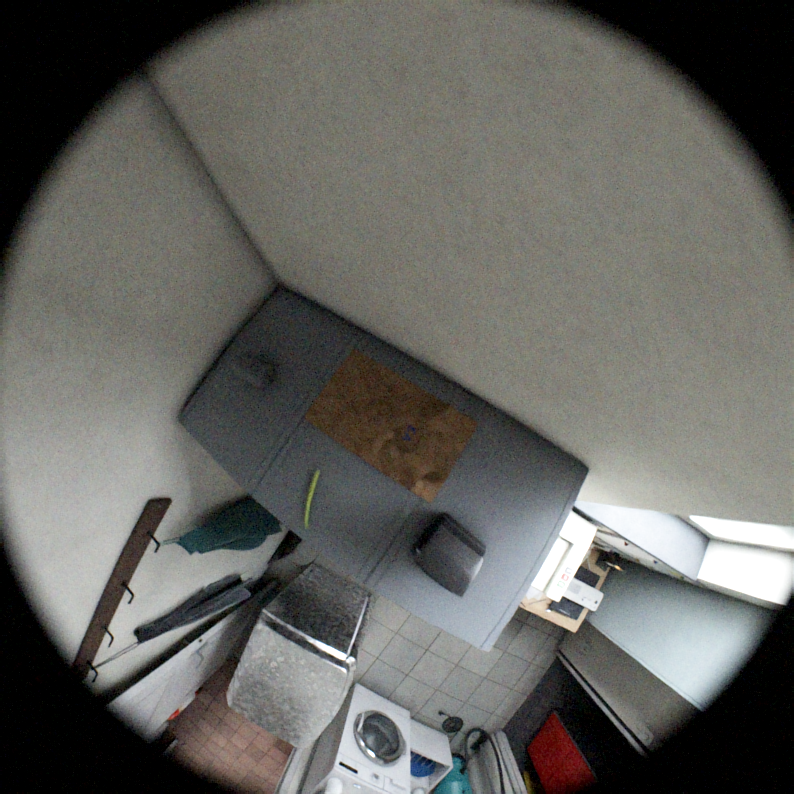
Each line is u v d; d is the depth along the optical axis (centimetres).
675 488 32.8
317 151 20.1
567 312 22.0
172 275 37.1
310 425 52.0
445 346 43.3
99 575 43.8
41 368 22.8
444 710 159.0
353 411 52.5
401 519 46.9
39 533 27.4
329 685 96.8
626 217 12.0
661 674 63.7
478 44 8.0
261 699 92.1
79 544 36.8
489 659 173.3
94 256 23.8
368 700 152.8
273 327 58.5
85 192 18.4
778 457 14.7
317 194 26.1
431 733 146.9
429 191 19.2
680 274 12.3
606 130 8.8
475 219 19.4
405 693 165.1
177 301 40.8
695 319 13.7
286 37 10.4
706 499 28.7
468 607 41.9
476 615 41.3
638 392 23.7
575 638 164.2
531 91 9.1
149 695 62.1
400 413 52.3
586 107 8.4
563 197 13.6
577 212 13.9
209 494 80.4
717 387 15.9
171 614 81.6
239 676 96.8
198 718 145.5
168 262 35.1
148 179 24.5
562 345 26.2
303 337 57.5
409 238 25.8
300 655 101.5
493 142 12.9
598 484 53.6
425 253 26.6
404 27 8.4
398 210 22.9
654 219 10.9
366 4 7.6
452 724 154.0
